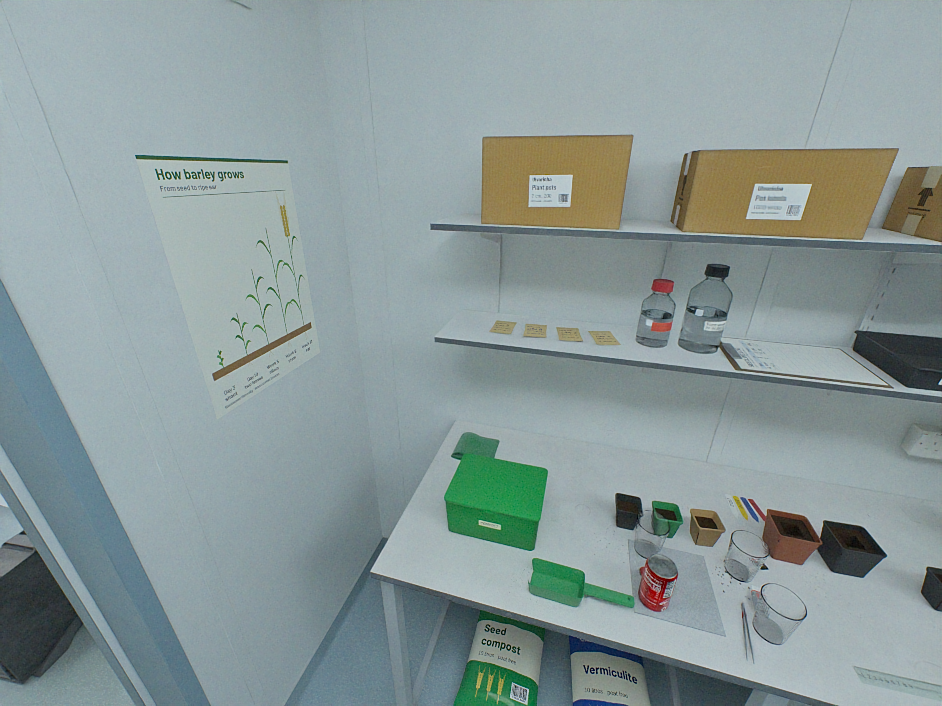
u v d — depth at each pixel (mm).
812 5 888
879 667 820
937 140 919
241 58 941
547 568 990
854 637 872
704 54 969
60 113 641
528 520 1003
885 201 986
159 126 785
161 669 952
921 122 914
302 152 1170
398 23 1119
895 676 805
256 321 1077
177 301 862
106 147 705
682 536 1108
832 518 1171
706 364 1011
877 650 849
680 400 1331
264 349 1117
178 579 945
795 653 842
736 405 1283
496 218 1007
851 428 1219
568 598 910
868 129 943
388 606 1096
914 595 960
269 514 1219
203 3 840
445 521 1149
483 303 1385
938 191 825
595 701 1419
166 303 839
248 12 945
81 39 655
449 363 1521
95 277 710
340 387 1511
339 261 1410
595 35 1011
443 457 1404
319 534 1494
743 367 987
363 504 1806
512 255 1291
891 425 1185
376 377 1646
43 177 628
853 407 1194
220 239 942
